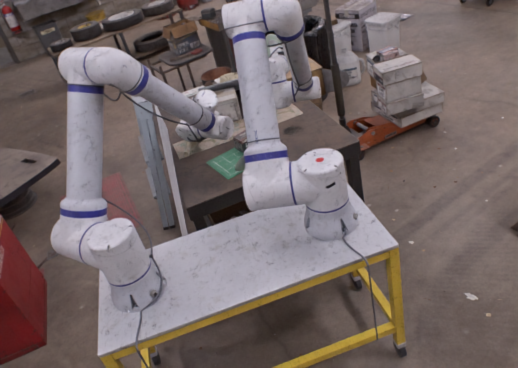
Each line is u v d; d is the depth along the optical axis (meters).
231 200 2.056
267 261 1.684
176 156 2.389
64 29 7.662
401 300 1.769
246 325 2.281
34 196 3.771
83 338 2.453
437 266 2.307
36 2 6.922
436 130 3.276
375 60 3.089
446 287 2.195
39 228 3.415
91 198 1.636
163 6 5.971
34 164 3.547
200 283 1.671
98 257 1.519
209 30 4.566
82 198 1.622
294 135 2.290
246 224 1.882
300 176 1.606
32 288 2.604
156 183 2.852
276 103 2.182
